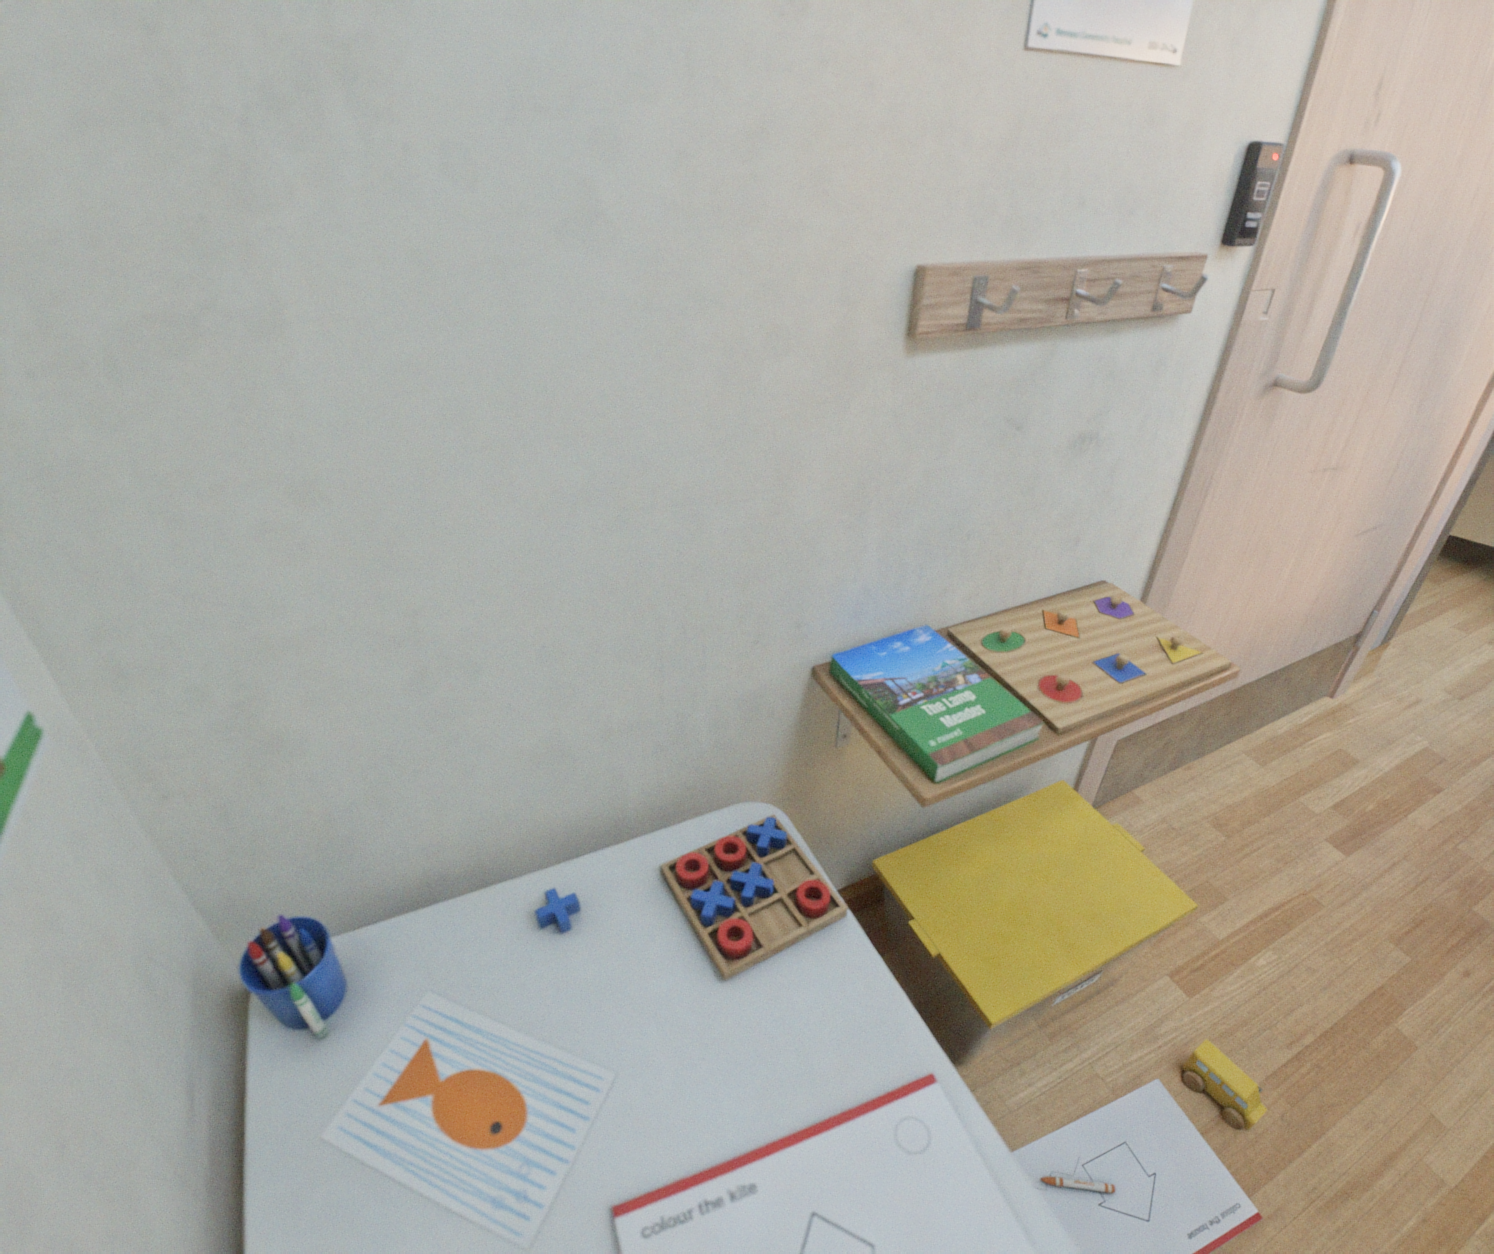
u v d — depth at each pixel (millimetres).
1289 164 870
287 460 577
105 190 449
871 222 691
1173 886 1128
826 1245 552
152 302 489
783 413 753
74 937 512
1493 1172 958
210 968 734
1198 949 1285
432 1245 546
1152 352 942
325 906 809
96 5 404
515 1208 571
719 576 820
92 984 517
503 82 517
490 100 519
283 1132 606
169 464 541
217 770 676
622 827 951
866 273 715
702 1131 626
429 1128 617
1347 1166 983
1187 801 1578
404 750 755
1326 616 1608
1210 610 1347
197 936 725
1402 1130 1018
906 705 853
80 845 555
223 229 488
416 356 582
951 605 1014
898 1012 720
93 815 587
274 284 517
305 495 596
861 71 619
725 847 860
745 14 560
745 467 765
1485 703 1850
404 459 616
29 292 455
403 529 645
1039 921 1078
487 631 730
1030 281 784
